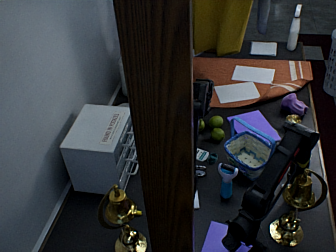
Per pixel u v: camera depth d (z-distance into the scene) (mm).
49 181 1379
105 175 1383
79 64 1551
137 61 688
